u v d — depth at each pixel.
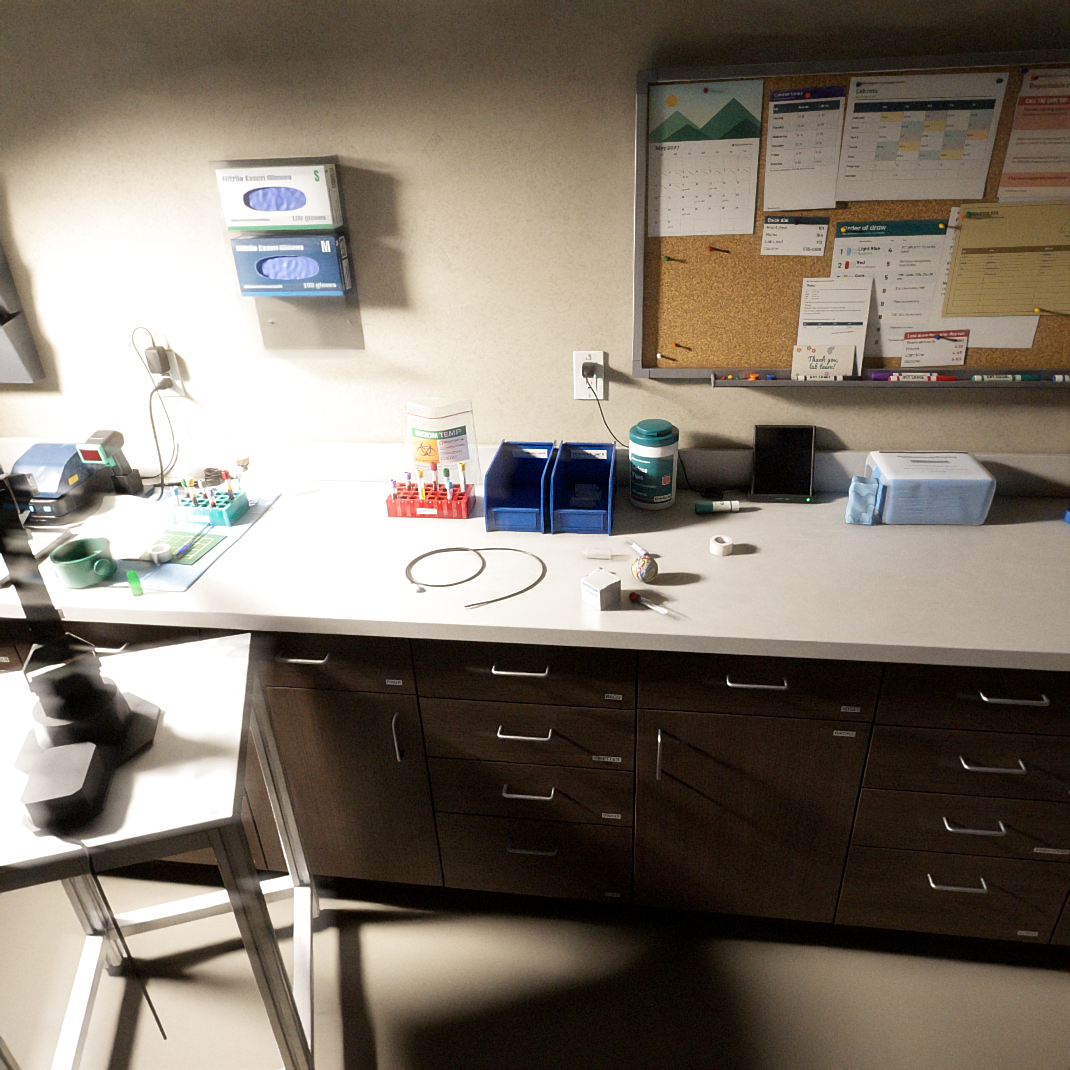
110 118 1.757
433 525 1.840
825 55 1.524
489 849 1.800
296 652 1.607
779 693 1.492
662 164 1.636
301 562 1.713
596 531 1.769
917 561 1.618
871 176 1.595
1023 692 1.419
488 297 1.826
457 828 1.782
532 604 1.535
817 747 1.539
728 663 1.476
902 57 1.486
